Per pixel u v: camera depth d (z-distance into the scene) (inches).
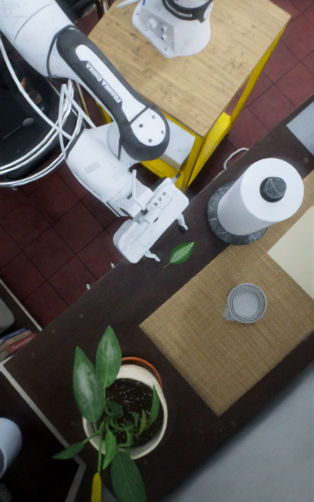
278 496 21.58
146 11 30.76
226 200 25.06
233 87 32.60
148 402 23.63
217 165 62.36
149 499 28.51
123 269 29.73
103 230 61.60
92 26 64.03
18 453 37.43
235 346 29.28
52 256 61.30
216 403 28.97
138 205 23.42
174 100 32.51
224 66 32.73
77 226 61.64
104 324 29.44
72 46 19.48
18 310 56.79
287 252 29.69
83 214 61.77
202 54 32.80
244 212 21.52
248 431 30.06
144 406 23.62
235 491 24.83
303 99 63.16
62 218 61.73
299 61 63.63
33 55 20.77
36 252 61.34
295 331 29.36
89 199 61.95
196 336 29.33
